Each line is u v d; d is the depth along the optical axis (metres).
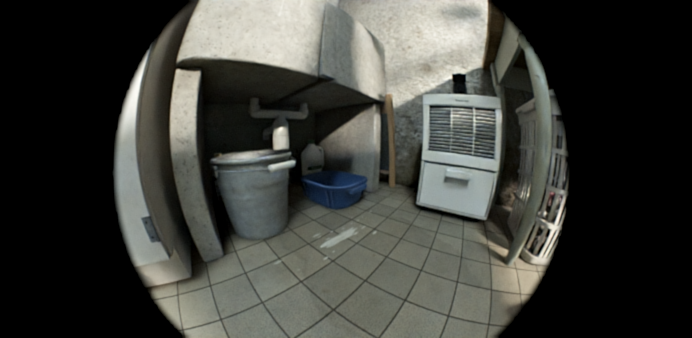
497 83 0.383
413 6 0.572
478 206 0.409
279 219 0.443
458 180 0.460
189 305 0.116
